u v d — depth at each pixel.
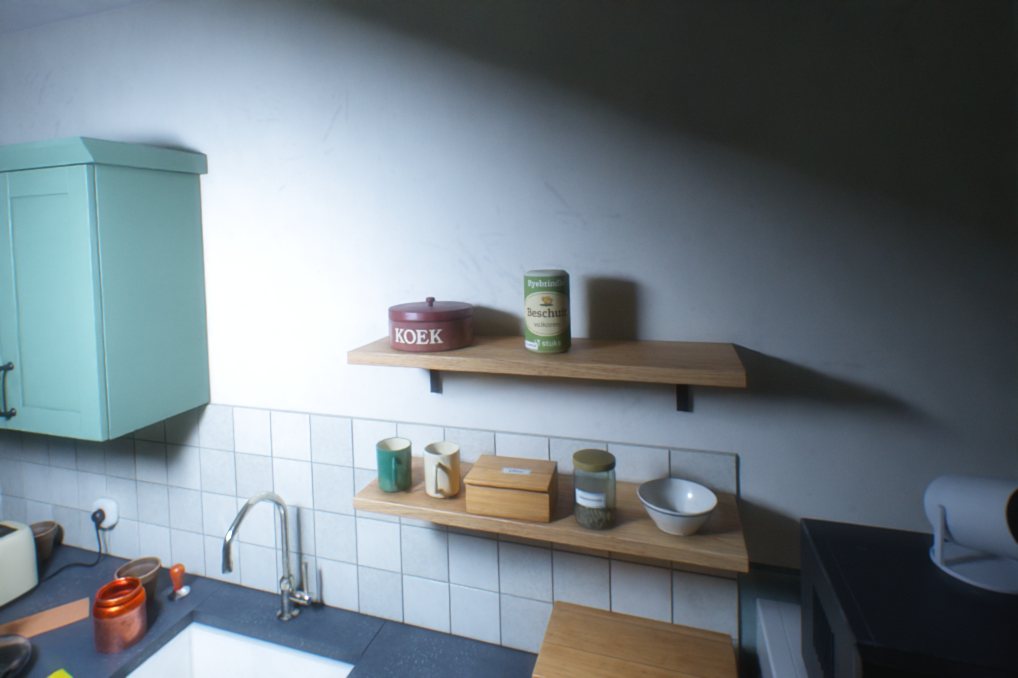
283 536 1.509
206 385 1.657
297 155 1.532
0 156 1.397
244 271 1.611
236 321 1.629
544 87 1.294
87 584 1.686
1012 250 1.019
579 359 1.076
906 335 1.080
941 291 1.058
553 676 1.047
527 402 1.342
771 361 1.161
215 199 1.634
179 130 1.669
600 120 1.255
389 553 1.481
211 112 1.625
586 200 1.274
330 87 1.487
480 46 1.342
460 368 1.127
